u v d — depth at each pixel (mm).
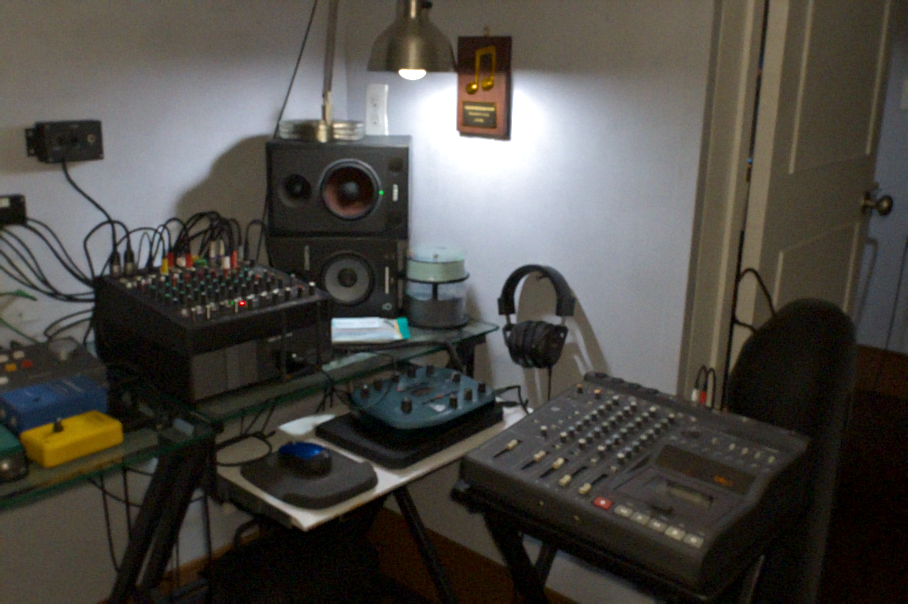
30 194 1479
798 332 1524
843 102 1819
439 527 2028
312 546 1543
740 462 1262
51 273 1534
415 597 2034
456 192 1798
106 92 1545
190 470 1345
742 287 1633
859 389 3535
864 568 2249
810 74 1629
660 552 1133
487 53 1652
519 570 1463
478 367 1848
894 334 3428
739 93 1486
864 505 2581
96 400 1242
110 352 1389
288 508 1273
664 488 1263
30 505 1588
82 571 1695
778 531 1268
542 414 1469
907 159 3277
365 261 1712
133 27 1558
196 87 1679
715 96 1423
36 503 1596
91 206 1566
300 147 1630
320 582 1479
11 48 1408
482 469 1340
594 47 1516
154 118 1625
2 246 1460
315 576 1482
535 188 1660
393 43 1485
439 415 1464
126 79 1568
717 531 1127
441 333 1728
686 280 1480
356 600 1534
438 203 1838
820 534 1569
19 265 1484
